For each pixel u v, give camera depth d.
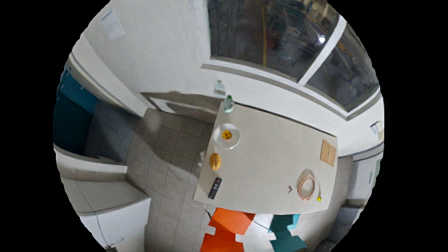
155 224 1.187
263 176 0.764
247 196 0.723
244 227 0.853
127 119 1.726
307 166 0.764
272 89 0.668
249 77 0.646
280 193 0.714
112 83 0.911
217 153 0.804
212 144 0.843
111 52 0.526
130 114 1.714
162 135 1.629
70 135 0.960
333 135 0.851
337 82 2.048
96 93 1.038
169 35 0.439
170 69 0.730
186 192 1.386
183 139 1.609
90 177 0.671
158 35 0.435
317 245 0.755
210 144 0.843
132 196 1.050
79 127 1.295
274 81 0.640
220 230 0.842
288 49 1.888
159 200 1.331
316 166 0.756
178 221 1.236
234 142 0.833
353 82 1.768
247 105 0.955
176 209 1.299
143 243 0.977
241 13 2.972
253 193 0.728
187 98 1.125
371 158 0.623
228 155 0.818
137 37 0.431
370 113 0.273
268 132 0.863
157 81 0.922
